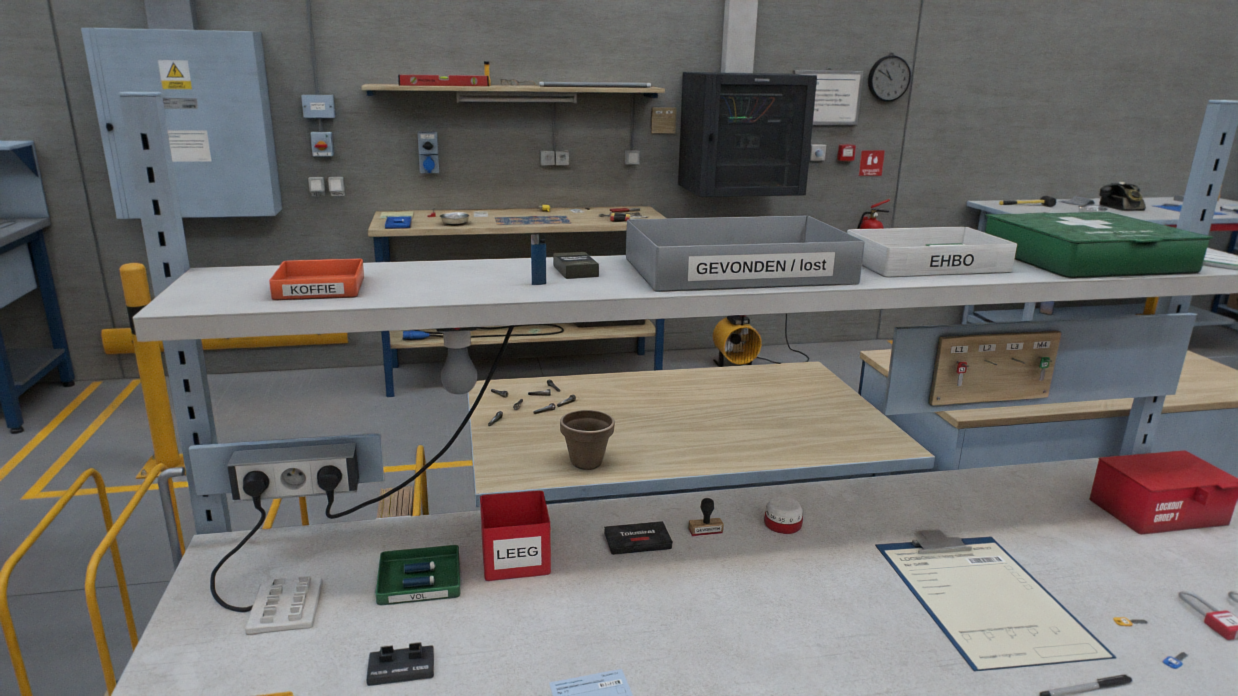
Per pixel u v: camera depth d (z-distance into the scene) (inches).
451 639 47.59
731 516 60.84
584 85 167.75
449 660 45.94
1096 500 63.22
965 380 62.99
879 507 62.41
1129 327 64.88
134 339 130.72
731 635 48.31
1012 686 44.74
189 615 49.23
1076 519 61.23
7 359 147.77
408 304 45.81
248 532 57.79
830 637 48.29
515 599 51.18
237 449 54.23
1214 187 64.14
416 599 50.66
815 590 52.54
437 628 48.48
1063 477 67.41
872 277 53.16
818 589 52.64
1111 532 59.61
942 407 64.00
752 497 63.52
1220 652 47.60
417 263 54.73
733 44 174.86
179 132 155.55
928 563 55.33
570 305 47.25
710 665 45.90
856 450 71.45
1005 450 72.10
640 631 48.52
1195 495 59.00
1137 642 48.31
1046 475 67.69
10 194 159.89
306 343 179.88
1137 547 57.81
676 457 69.66
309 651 46.45
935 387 62.68
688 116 175.25
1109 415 73.04
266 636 47.58
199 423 54.96
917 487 65.43
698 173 170.23
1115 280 53.95
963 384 63.08
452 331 48.67
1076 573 54.75
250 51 153.32
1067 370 65.12
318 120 165.95
